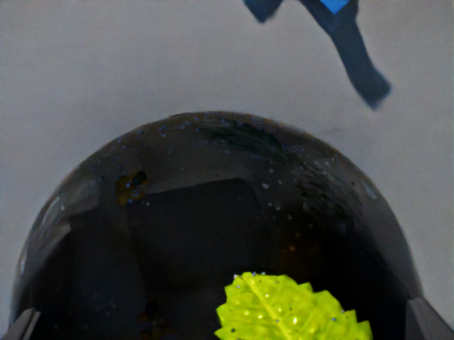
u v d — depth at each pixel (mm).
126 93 207
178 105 209
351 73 208
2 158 214
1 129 209
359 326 119
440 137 220
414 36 204
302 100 211
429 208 231
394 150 221
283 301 122
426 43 205
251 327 118
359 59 206
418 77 210
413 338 124
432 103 214
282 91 209
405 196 229
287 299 122
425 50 206
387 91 212
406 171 224
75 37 198
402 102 214
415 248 238
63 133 211
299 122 214
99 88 205
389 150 221
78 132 211
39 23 196
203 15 198
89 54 201
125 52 201
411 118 216
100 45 200
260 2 197
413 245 238
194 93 208
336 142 218
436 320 120
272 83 208
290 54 204
